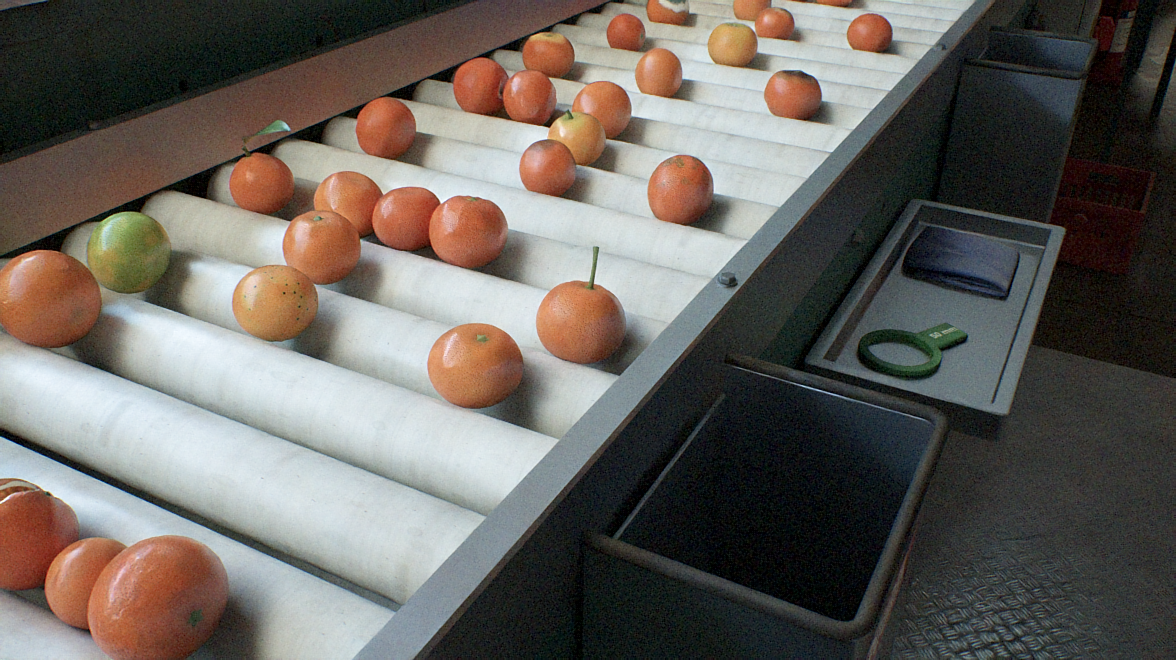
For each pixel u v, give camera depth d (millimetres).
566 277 755
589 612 466
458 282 724
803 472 581
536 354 640
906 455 544
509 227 852
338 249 712
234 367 630
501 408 626
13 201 747
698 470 571
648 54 1110
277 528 527
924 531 1800
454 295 719
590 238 820
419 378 650
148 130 841
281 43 1058
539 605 433
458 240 732
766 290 636
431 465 566
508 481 547
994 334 838
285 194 832
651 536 523
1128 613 1637
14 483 467
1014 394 724
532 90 1012
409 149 974
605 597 456
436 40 1153
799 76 1040
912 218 990
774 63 1237
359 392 599
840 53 1272
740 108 1113
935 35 1354
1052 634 1596
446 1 1291
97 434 581
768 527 611
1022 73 1097
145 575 414
